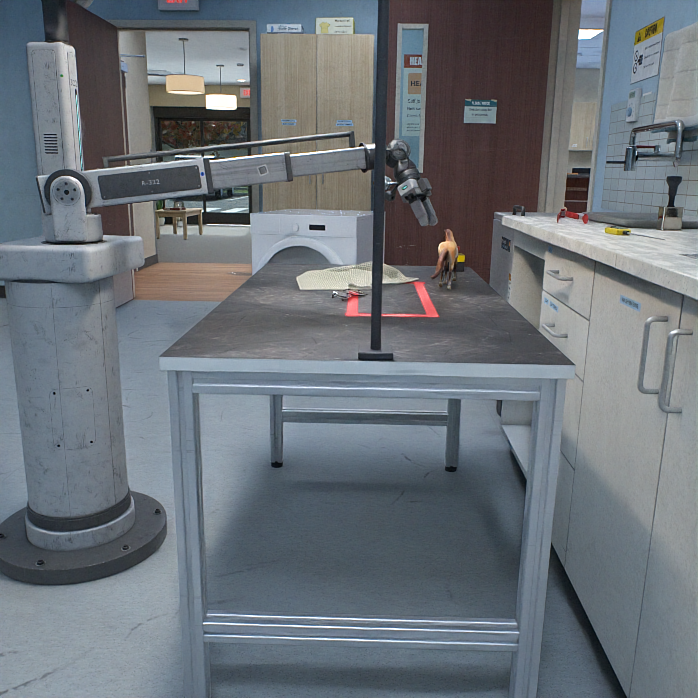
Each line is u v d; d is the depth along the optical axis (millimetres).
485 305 1687
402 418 2502
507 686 1473
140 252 1994
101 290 1808
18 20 5328
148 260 7926
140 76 7527
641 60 2851
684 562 1081
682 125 2087
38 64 1845
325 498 2317
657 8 2706
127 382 3558
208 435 2857
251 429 2931
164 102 13553
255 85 5377
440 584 1838
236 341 1293
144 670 1505
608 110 3250
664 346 1172
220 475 2481
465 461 2633
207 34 8511
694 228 1998
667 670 1133
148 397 3326
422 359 1185
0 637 1604
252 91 5388
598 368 1507
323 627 1312
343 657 1555
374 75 5341
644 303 1262
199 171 1816
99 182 1757
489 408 3237
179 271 7547
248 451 2699
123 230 5536
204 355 1191
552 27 4287
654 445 1204
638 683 1250
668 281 1104
